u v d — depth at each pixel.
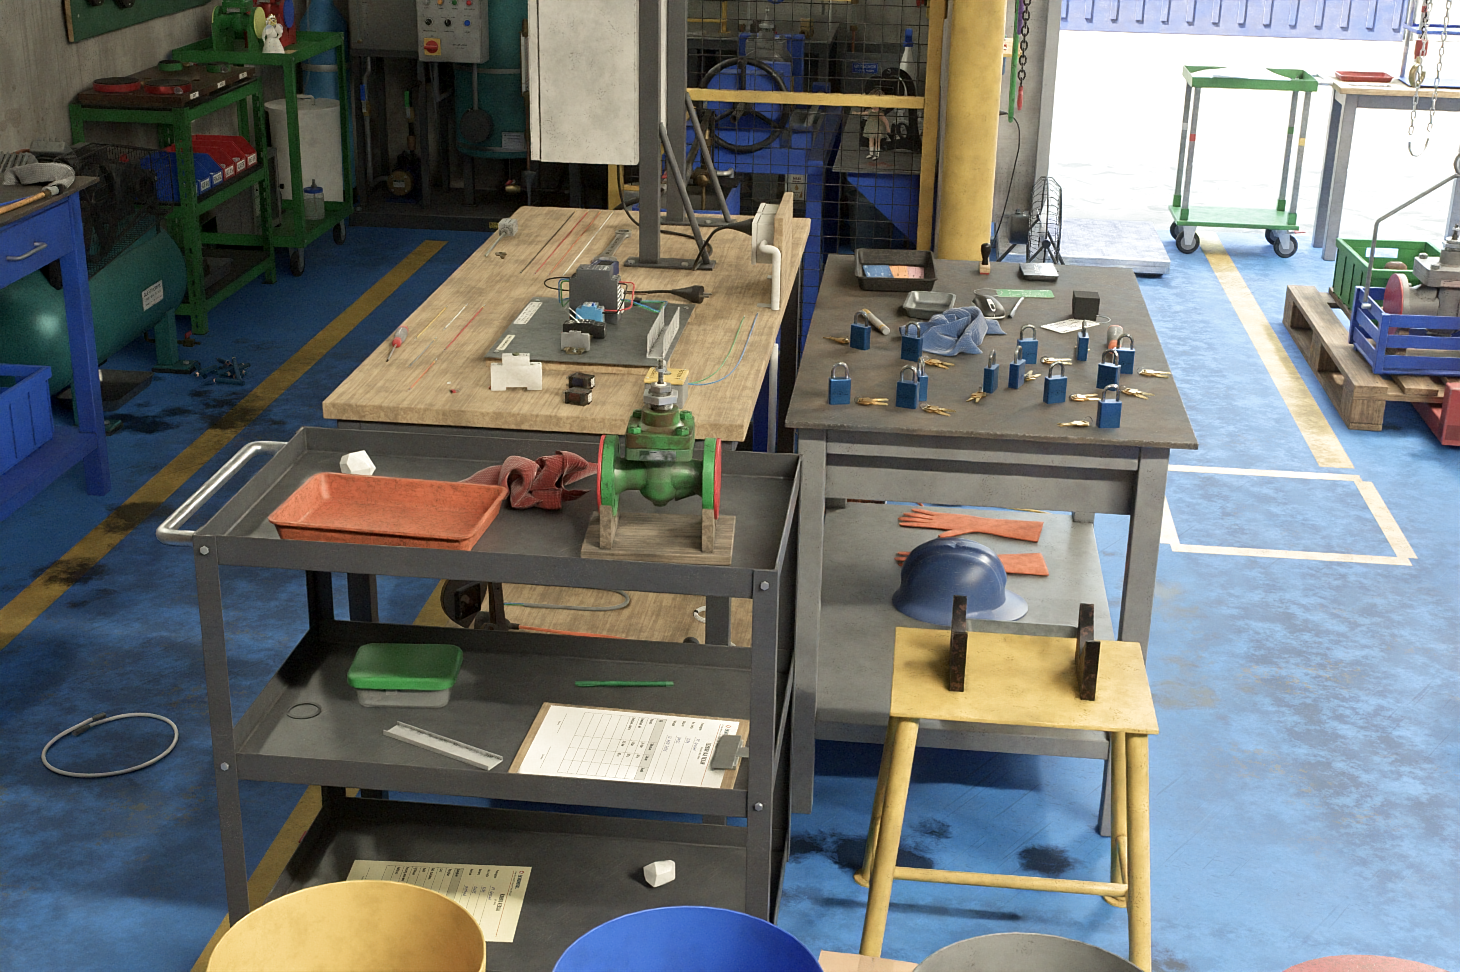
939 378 3.366
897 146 5.436
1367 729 3.797
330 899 2.399
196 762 3.583
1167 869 3.291
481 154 7.763
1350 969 2.251
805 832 3.386
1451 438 5.392
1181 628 4.238
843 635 3.714
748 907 2.600
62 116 6.035
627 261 3.872
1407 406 5.805
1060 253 7.288
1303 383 6.009
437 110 8.242
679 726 2.782
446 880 2.983
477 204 7.965
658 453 2.498
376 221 7.824
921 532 4.233
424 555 2.461
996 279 4.048
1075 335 3.646
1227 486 5.108
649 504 2.731
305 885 2.963
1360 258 6.202
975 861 3.305
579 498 2.749
